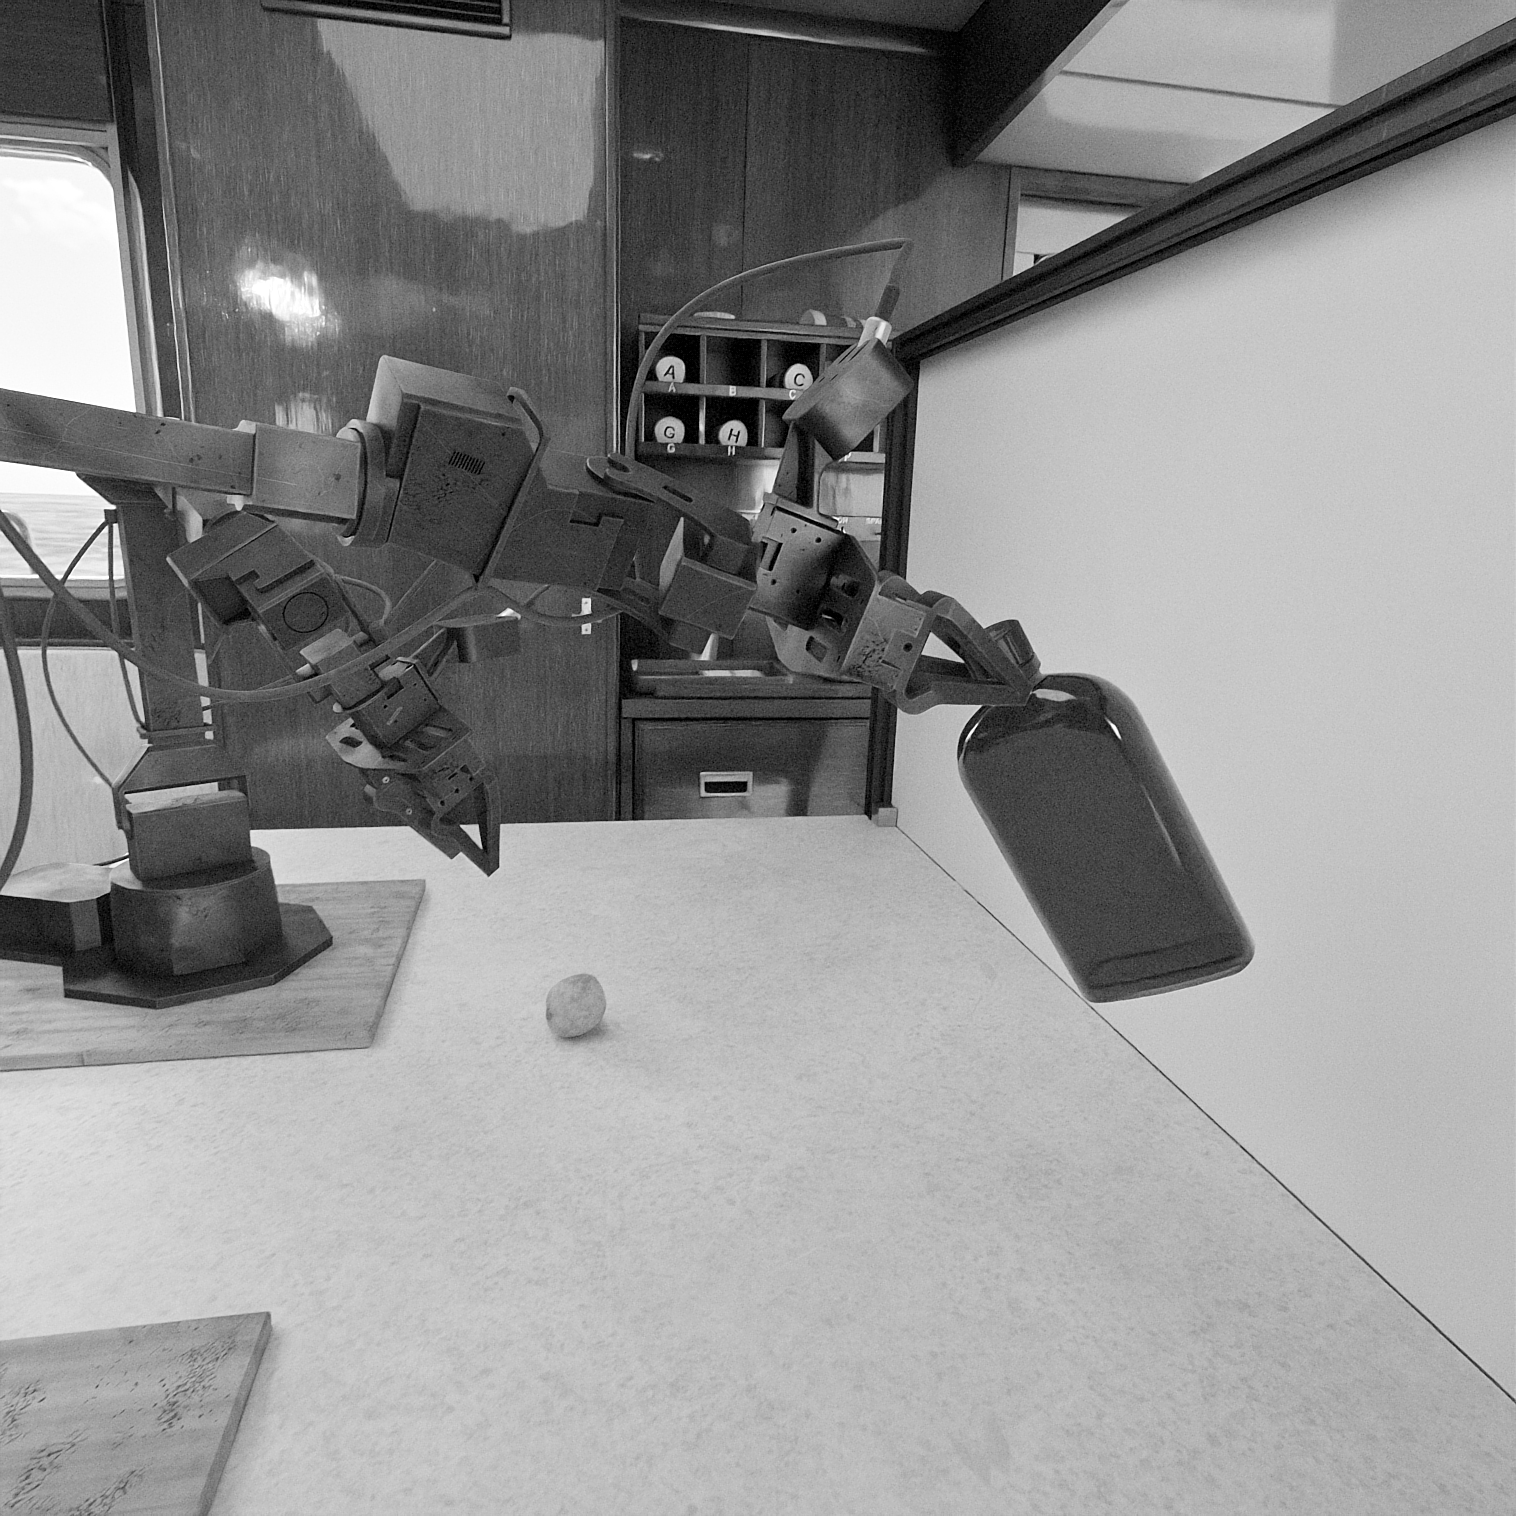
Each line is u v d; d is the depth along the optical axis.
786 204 1.875
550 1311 0.525
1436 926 0.531
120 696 1.736
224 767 0.876
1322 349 0.605
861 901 1.107
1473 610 0.508
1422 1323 0.537
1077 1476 0.444
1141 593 0.796
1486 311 0.498
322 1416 0.460
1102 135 1.792
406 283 1.344
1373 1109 0.574
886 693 0.456
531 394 1.405
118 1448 0.428
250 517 0.649
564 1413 0.466
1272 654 0.651
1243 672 0.679
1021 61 1.621
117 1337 0.485
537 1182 0.626
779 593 0.448
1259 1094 0.668
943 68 1.872
